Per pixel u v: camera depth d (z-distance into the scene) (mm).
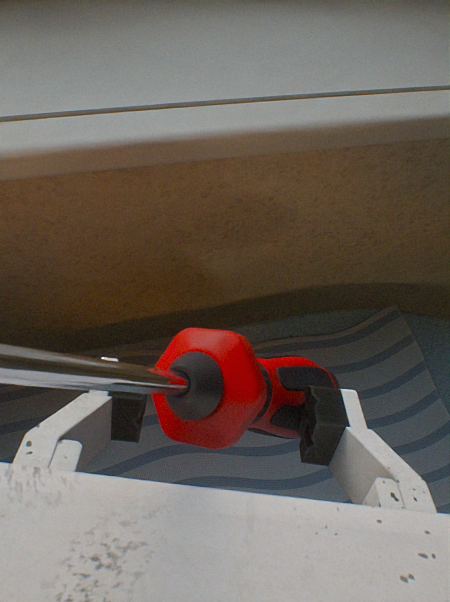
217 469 422
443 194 494
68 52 344
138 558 88
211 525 96
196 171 386
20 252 416
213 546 92
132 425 138
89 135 303
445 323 524
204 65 352
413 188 473
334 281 596
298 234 493
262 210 447
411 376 486
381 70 371
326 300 635
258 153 337
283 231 482
